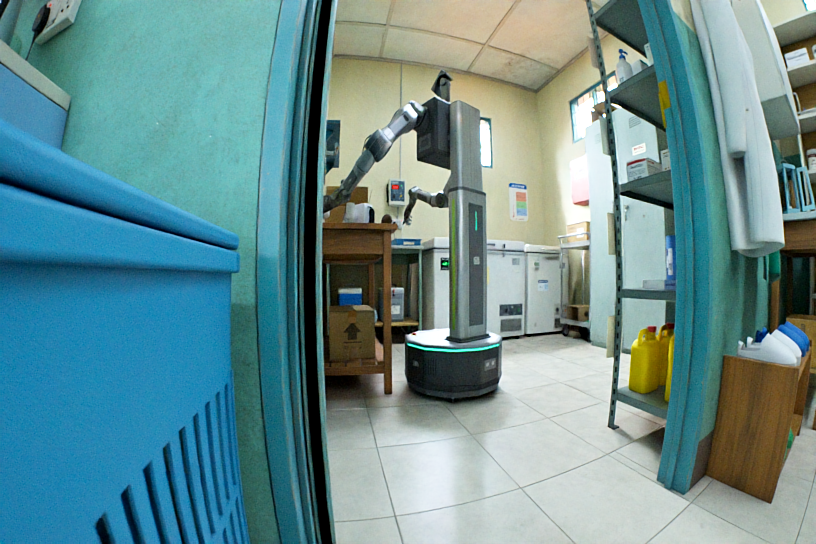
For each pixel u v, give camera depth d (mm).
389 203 3647
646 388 1095
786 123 750
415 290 3846
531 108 4256
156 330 163
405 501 862
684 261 725
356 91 3620
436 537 711
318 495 524
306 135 512
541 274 3498
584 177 3190
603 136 1199
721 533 442
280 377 380
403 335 3725
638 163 1086
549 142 4084
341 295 3171
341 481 945
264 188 372
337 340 1780
